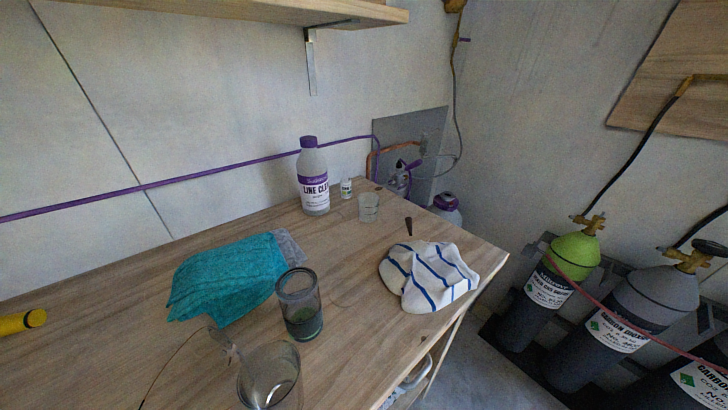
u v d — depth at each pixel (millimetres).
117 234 481
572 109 782
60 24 335
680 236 699
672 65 598
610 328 776
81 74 365
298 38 539
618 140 727
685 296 636
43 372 321
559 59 765
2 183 363
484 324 1262
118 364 329
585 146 789
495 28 867
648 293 677
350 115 728
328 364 329
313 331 344
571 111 786
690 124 608
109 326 375
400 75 790
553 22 746
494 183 1069
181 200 529
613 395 909
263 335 363
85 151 403
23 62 329
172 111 452
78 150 397
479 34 912
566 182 863
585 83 739
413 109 911
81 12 341
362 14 397
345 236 567
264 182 640
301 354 340
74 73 361
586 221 771
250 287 397
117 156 431
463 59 978
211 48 449
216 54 458
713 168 616
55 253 434
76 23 343
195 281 392
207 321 382
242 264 407
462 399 992
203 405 290
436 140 1101
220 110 502
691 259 627
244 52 485
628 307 723
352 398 296
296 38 536
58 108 365
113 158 428
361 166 861
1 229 382
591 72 721
